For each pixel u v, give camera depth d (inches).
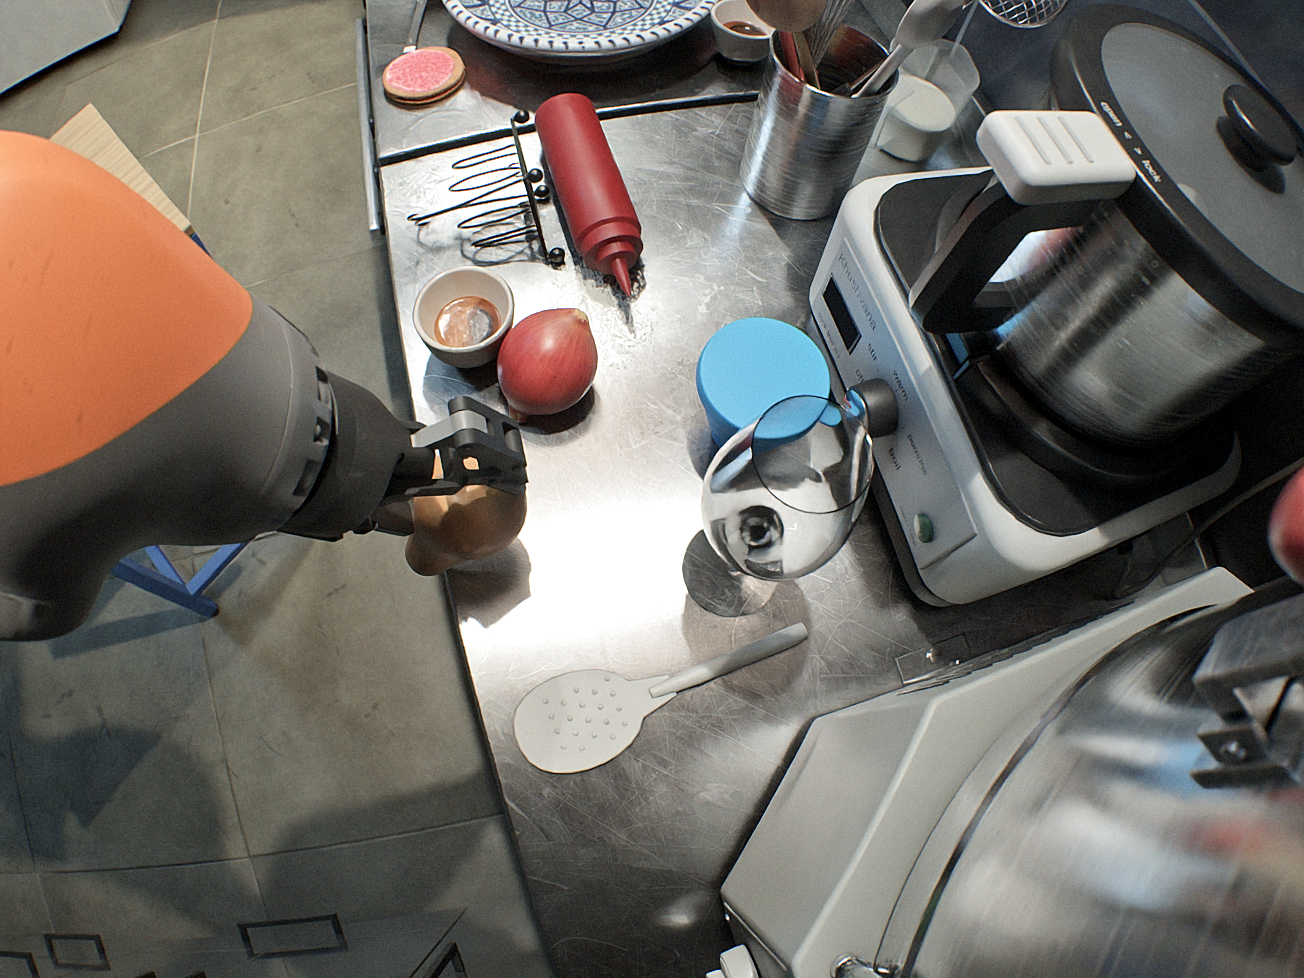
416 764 51.50
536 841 19.54
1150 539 23.57
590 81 27.87
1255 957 4.01
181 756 49.61
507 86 27.55
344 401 12.65
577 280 24.80
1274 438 17.66
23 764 47.14
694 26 27.13
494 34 25.59
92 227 6.36
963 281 13.13
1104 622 14.04
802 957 11.48
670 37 26.56
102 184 6.68
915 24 15.36
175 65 71.54
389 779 50.97
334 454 12.24
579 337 21.23
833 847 13.27
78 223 6.16
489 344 21.53
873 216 18.45
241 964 32.71
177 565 54.17
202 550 54.74
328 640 53.65
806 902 12.72
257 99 69.61
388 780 50.94
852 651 21.79
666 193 26.24
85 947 36.55
